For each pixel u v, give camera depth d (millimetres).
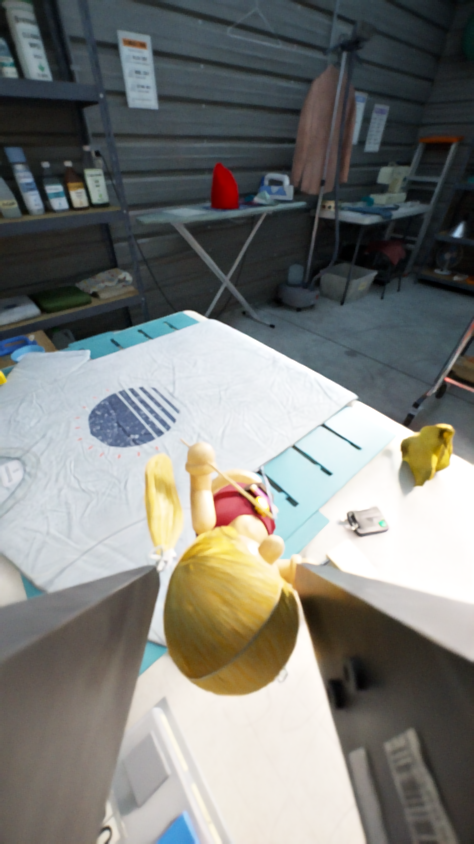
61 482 432
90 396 583
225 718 261
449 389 1834
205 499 150
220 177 1665
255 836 214
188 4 1374
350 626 63
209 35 1489
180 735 251
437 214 3158
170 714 260
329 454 476
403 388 1843
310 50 1868
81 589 70
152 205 1777
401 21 2151
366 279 2792
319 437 504
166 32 1380
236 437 498
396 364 2049
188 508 402
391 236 3590
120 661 70
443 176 2873
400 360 2088
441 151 2906
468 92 2590
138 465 455
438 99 2754
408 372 1975
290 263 2807
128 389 599
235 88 1700
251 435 502
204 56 1524
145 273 1958
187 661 89
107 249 1714
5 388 606
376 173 2900
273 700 270
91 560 349
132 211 1725
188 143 1717
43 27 1143
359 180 2796
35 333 1338
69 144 1389
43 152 1340
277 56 1749
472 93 2575
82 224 1297
